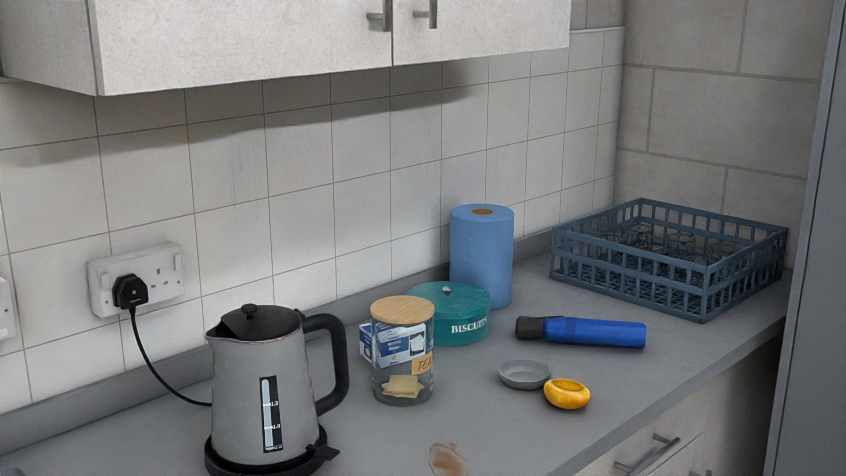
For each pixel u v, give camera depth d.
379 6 1.215
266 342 1.142
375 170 1.687
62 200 1.248
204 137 1.394
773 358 1.923
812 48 1.898
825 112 1.476
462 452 1.268
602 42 2.153
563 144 2.130
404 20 1.255
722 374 1.728
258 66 1.092
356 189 1.662
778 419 1.664
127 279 1.297
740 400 1.834
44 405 1.285
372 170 1.681
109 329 1.349
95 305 1.305
